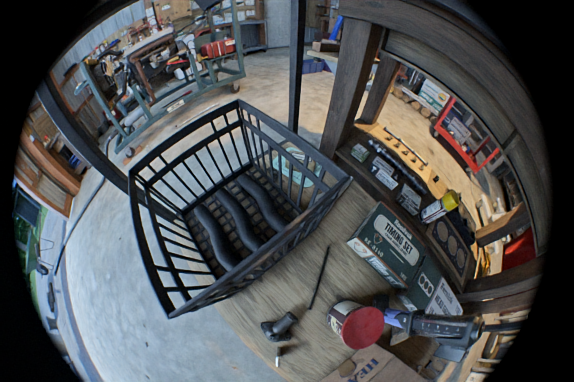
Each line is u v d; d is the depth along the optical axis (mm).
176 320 467
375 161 554
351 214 485
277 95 1260
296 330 327
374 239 374
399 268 330
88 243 564
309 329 327
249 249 431
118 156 1007
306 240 449
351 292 372
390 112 1232
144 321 424
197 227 458
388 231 382
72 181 694
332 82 1489
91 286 408
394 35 195
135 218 188
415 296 299
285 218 440
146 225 681
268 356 286
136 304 461
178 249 633
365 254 390
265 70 1691
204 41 819
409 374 117
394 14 96
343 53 306
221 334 464
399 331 283
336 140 601
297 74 387
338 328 251
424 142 1043
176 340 413
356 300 360
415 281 321
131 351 284
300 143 257
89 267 475
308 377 244
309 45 3260
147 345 350
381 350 214
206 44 809
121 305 429
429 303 276
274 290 383
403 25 106
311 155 255
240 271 168
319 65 1573
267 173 559
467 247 395
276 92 1294
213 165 863
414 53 196
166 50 591
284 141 654
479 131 978
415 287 312
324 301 365
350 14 165
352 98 411
